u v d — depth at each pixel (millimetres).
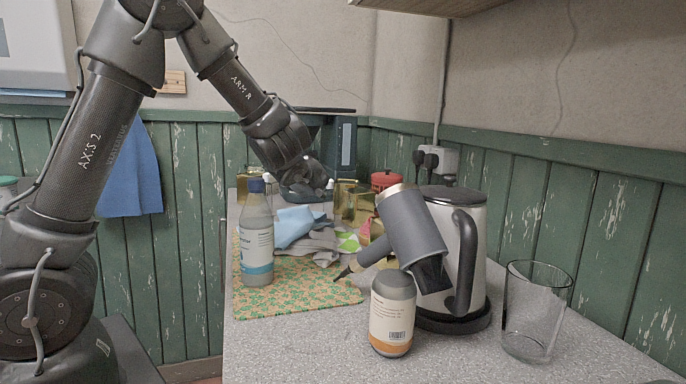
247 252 655
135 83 473
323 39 1432
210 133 1388
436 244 498
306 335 551
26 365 457
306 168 713
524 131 750
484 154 876
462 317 570
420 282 490
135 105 492
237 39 1338
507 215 804
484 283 590
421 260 498
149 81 477
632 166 539
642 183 540
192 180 1410
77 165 462
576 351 542
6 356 446
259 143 585
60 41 1081
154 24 458
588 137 617
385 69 1406
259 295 650
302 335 550
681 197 496
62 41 1088
